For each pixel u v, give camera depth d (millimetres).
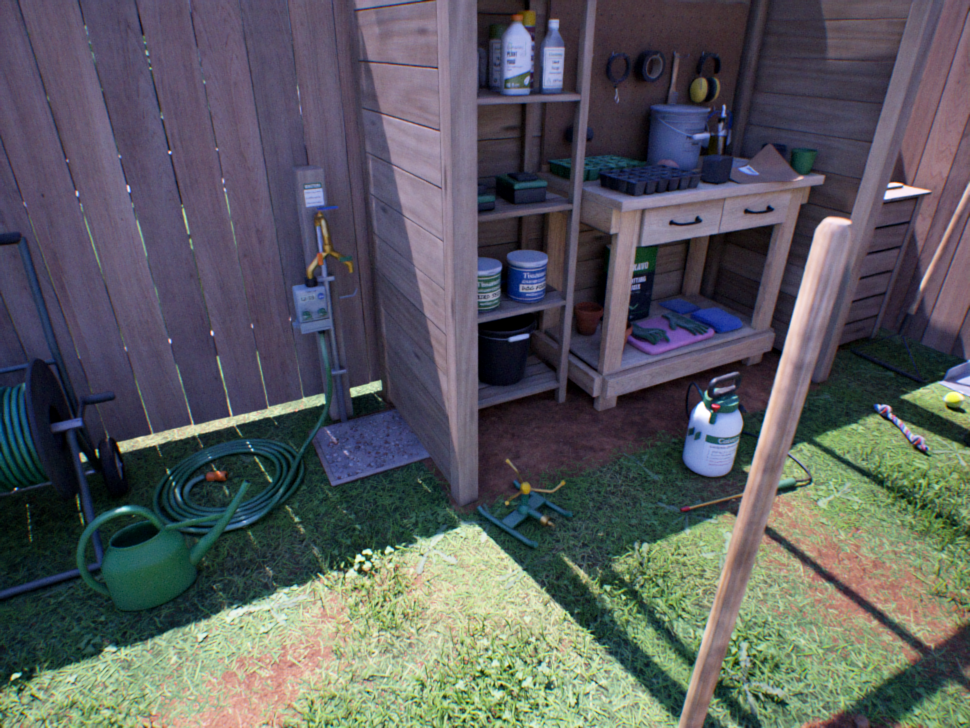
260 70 1915
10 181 1743
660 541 1847
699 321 2799
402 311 2068
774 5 2524
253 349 2306
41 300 1757
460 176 1475
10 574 1722
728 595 841
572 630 1516
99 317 2010
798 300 645
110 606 1626
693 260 3002
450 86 1370
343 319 2423
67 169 1794
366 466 2160
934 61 2648
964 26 2519
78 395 2086
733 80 2670
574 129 2033
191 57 1815
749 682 1439
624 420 2433
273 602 1642
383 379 2512
